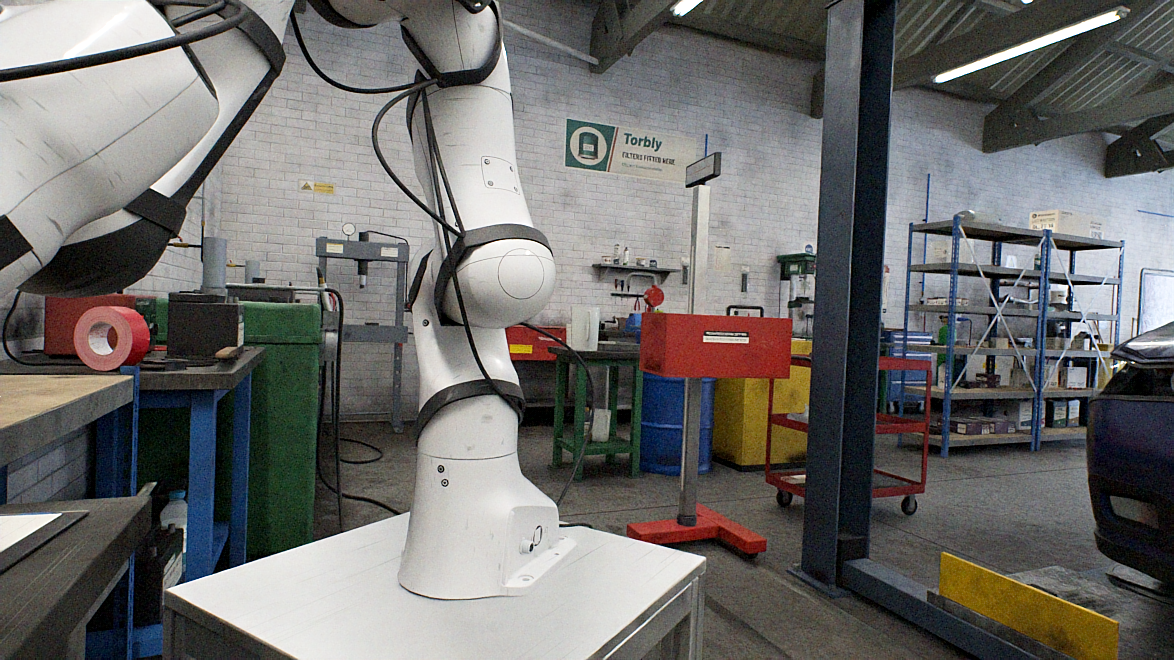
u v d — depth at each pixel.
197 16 0.399
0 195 0.264
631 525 2.810
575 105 6.244
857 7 2.413
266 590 0.651
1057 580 2.232
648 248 6.616
